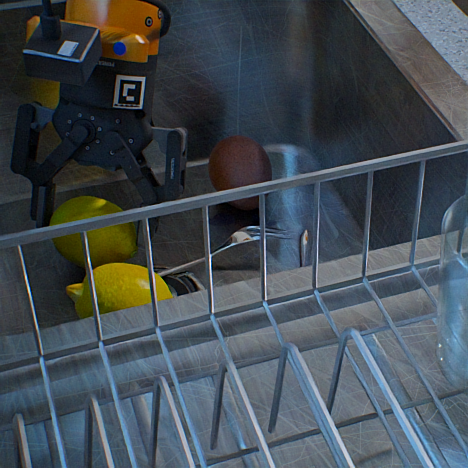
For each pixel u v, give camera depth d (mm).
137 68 818
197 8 927
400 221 854
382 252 635
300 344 582
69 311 855
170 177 848
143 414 538
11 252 910
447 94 776
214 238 930
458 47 835
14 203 963
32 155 876
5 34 881
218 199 518
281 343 554
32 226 938
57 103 932
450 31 855
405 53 822
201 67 962
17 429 424
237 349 578
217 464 518
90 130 846
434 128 766
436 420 542
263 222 540
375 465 519
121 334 555
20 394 552
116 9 797
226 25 947
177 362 570
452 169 749
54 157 849
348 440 531
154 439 477
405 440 532
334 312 603
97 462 518
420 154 549
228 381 560
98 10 797
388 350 580
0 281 882
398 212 855
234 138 948
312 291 585
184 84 966
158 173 1003
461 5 2363
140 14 807
